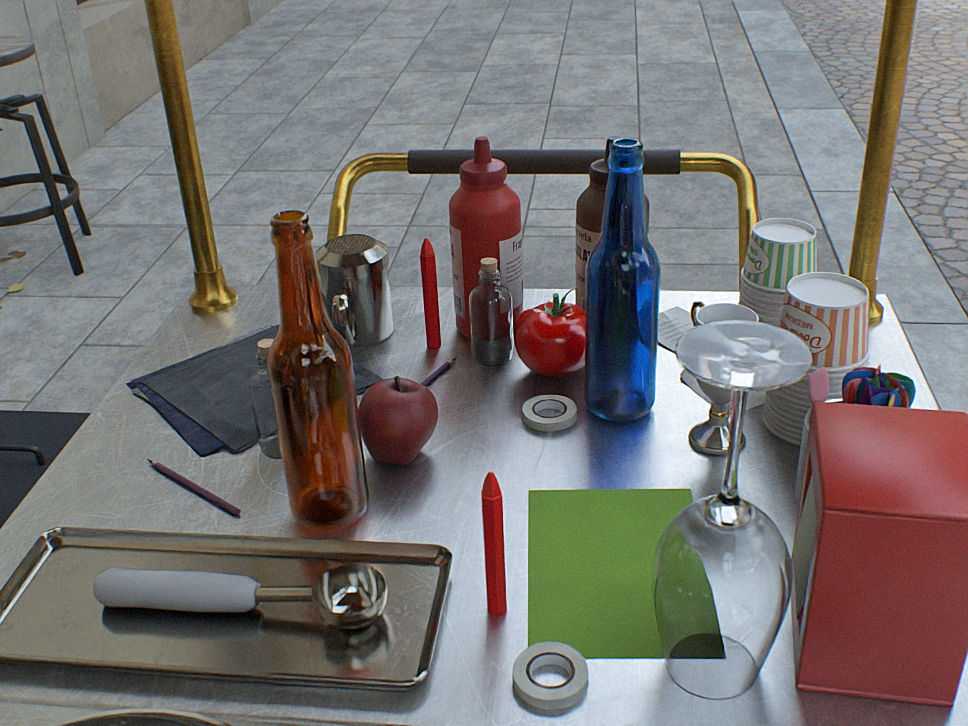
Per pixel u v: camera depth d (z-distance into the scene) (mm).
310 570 754
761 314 942
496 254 994
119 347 3010
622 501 814
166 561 769
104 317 3182
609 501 815
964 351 2788
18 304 3282
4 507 1758
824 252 3354
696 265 3311
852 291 839
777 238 925
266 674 657
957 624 596
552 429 900
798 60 5340
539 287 3223
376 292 1024
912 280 3159
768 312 936
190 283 3358
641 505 809
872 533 577
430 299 1006
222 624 710
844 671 631
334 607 716
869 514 573
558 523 795
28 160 4130
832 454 614
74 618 721
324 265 1006
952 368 2717
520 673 657
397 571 749
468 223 981
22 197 4096
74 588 747
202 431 919
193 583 709
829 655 627
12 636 708
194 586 708
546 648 674
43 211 3333
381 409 837
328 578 718
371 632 698
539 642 690
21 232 3795
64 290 3356
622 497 818
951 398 2596
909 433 629
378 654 681
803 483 686
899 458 608
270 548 773
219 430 917
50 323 3159
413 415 837
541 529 789
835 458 611
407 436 838
